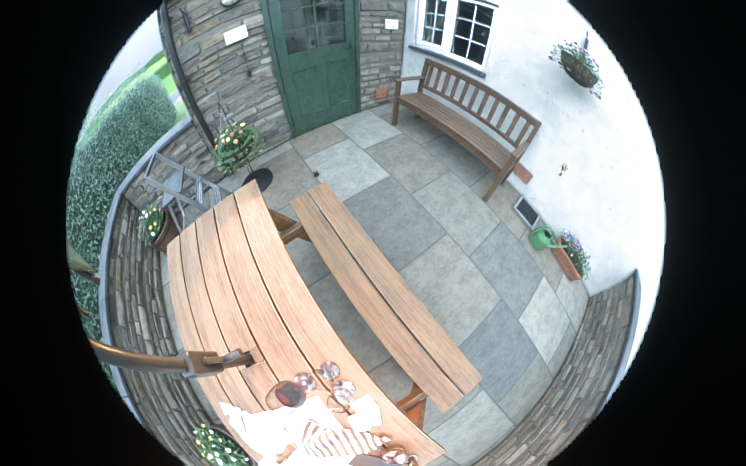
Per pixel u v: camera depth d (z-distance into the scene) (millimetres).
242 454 347
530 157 1447
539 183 1483
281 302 605
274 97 1632
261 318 572
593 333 644
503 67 1095
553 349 922
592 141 674
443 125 1668
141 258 1013
